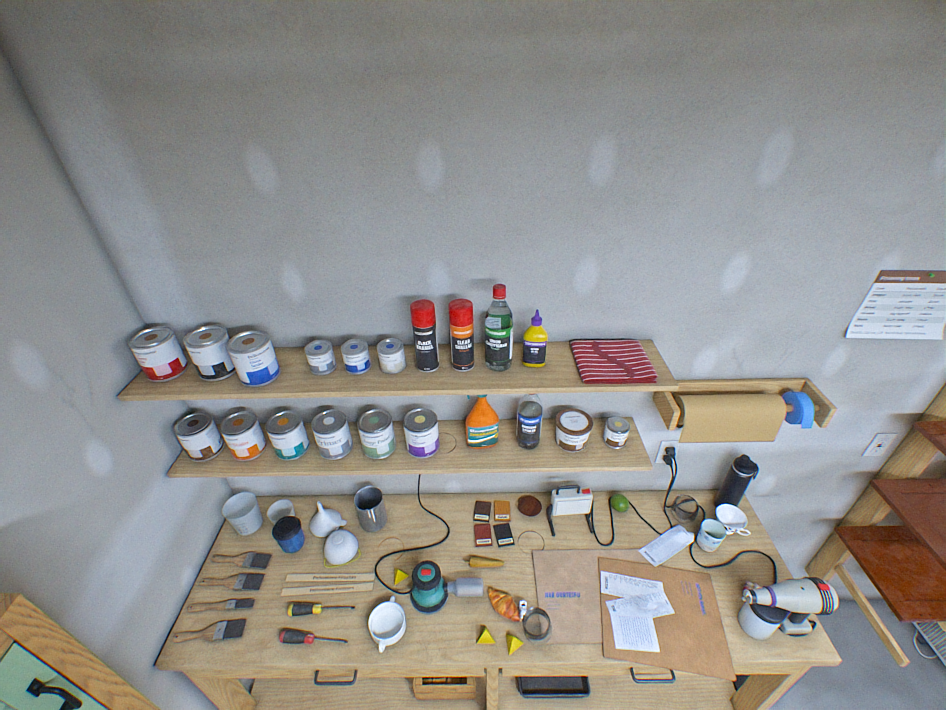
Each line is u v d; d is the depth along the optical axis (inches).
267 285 50.50
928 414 60.61
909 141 41.72
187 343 48.34
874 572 63.78
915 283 50.09
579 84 39.15
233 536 66.53
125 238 47.35
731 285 50.34
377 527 66.18
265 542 65.62
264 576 61.55
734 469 63.15
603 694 72.32
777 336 54.27
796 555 81.83
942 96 39.60
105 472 47.35
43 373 40.79
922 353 55.67
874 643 84.77
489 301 51.60
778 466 67.84
